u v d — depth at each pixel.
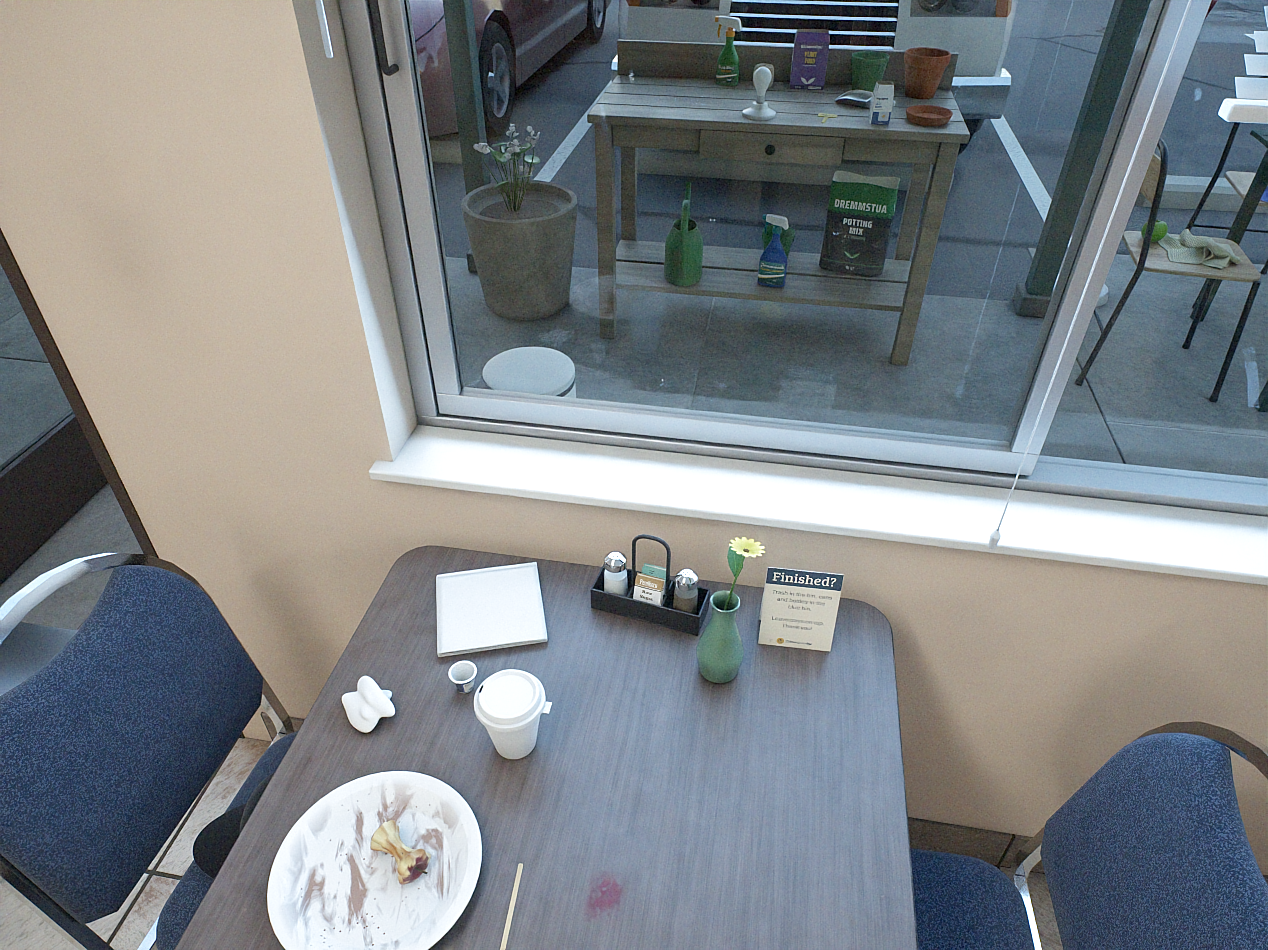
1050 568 1.222
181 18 0.961
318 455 1.346
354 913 0.898
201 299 1.198
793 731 1.077
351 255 1.121
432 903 0.906
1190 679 1.306
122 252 1.173
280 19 0.942
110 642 1.102
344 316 1.172
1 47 1.021
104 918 1.623
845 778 1.025
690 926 0.889
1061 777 1.506
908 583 1.289
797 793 1.009
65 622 2.210
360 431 1.298
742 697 1.118
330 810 0.974
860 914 0.899
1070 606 1.259
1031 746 1.469
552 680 1.139
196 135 1.046
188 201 1.105
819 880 0.927
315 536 1.467
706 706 1.106
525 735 1.008
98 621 1.097
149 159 1.077
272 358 1.241
